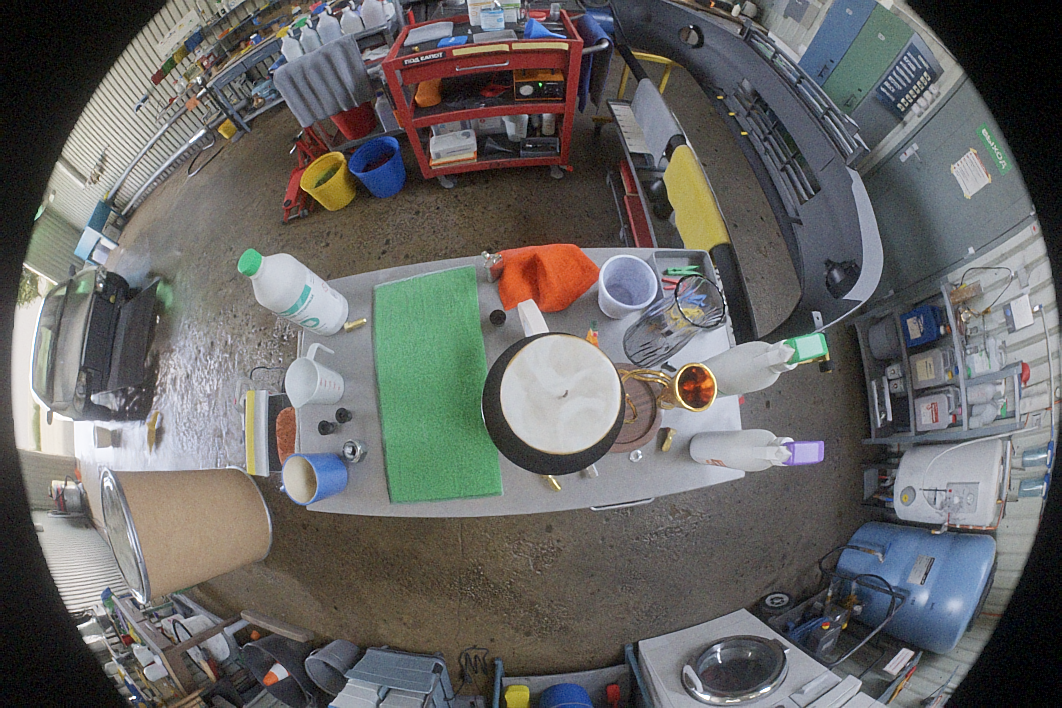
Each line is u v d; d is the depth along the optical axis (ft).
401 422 1.647
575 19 2.699
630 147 4.052
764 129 2.425
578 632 3.902
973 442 1.565
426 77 2.698
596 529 4.197
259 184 5.272
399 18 2.444
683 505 4.254
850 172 1.440
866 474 4.239
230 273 4.834
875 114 2.251
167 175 5.844
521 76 3.163
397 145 4.337
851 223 1.742
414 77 2.654
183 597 2.964
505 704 3.481
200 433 4.250
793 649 2.322
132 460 3.950
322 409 1.668
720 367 1.252
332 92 3.231
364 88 3.423
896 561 2.484
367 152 4.507
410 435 1.637
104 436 3.569
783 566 4.028
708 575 4.053
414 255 4.844
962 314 1.967
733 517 4.213
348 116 4.139
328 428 1.587
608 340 1.756
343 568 3.990
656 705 2.669
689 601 3.976
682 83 5.955
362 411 1.672
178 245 5.076
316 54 2.372
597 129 5.114
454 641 3.835
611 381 0.662
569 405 0.653
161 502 1.943
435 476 1.602
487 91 3.534
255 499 3.895
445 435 1.641
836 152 1.627
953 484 1.703
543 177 5.136
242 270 0.976
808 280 2.341
